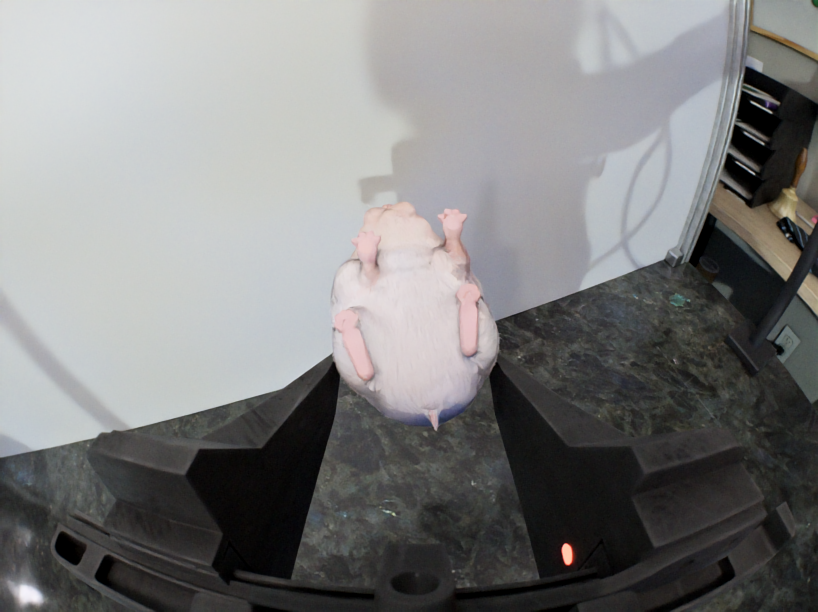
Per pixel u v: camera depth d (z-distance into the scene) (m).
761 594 0.121
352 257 0.134
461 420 0.301
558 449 0.073
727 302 0.350
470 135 0.227
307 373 0.107
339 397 0.328
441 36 0.175
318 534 0.239
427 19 0.166
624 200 0.315
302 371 0.331
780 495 0.177
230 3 0.127
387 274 0.119
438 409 0.102
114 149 0.151
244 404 0.329
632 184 0.304
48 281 0.177
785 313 0.642
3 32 0.058
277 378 0.327
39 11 0.068
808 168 0.452
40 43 0.083
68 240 0.169
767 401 0.248
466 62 0.190
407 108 0.202
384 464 0.279
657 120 0.258
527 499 0.089
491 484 0.258
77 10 0.085
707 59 0.217
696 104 0.254
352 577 0.214
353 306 0.116
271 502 0.072
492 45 0.186
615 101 0.235
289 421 0.083
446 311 0.109
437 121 0.214
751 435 0.231
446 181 0.246
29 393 0.224
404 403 0.103
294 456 0.086
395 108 0.200
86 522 0.052
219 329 0.267
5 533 0.176
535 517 0.083
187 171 0.181
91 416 0.277
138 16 0.108
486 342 0.106
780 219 0.423
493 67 0.197
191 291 0.236
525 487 0.091
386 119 0.203
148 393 0.285
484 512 0.243
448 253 0.121
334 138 0.202
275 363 0.313
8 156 0.111
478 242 0.294
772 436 0.221
